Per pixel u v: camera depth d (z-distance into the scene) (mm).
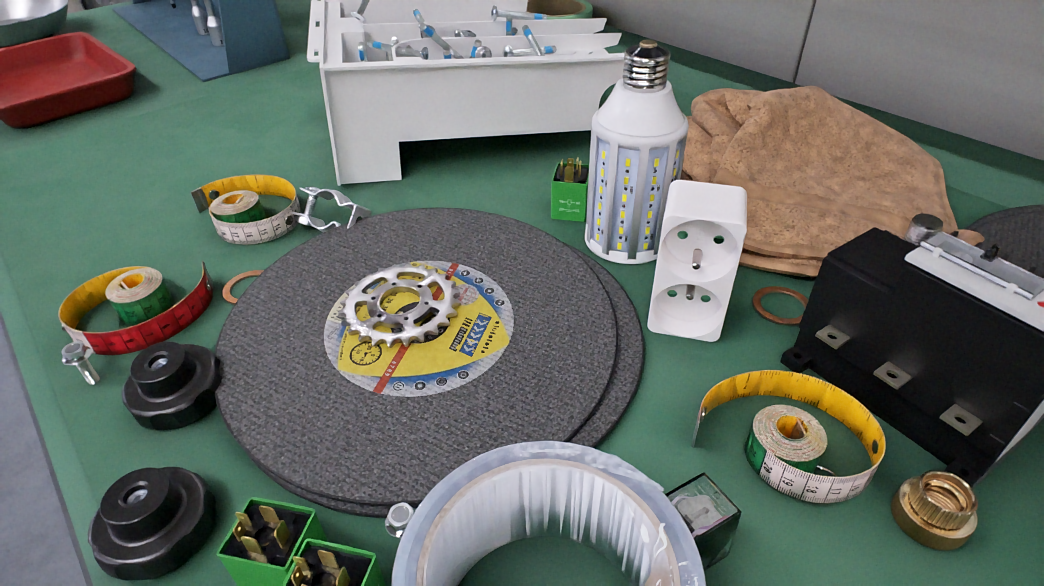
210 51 765
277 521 253
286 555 244
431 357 349
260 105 642
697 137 483
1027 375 251
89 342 366
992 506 284
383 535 281
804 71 667
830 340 313
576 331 363
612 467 242
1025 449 307
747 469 302
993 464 283
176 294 413
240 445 309
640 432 320
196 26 808
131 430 329
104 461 315
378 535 281
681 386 343
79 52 752
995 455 274
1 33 750
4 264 447
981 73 549
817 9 630
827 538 275
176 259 443
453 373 341
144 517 258
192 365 332
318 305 380
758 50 696
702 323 373
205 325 390
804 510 285
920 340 283
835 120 485
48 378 361
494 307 378
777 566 266
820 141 477
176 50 771
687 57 720
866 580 260
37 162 559
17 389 1503
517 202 489
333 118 475
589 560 270
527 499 258
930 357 282
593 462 244
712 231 337
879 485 294
